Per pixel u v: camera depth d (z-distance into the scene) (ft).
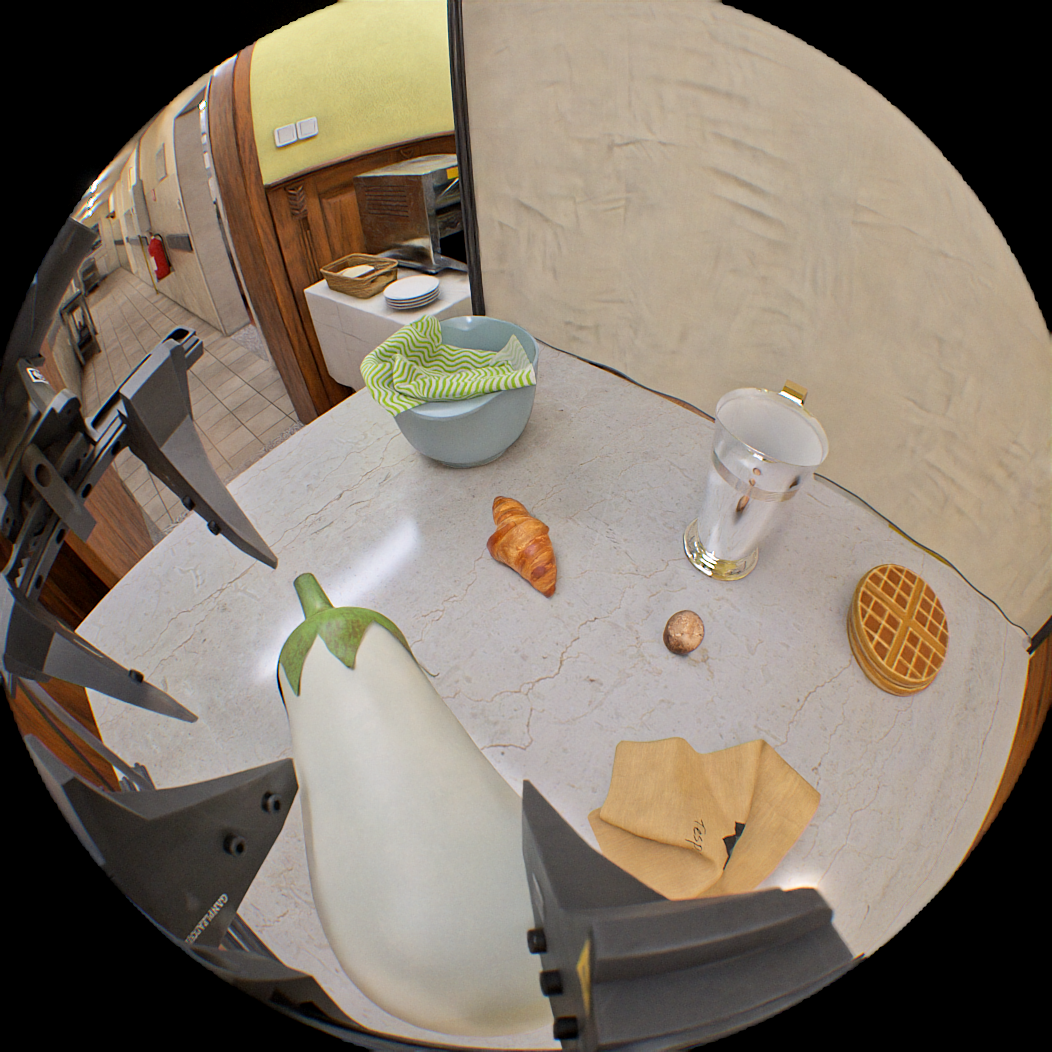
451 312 4.254
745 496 1.434
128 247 17.349
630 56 1.275
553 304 2.653
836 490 2.642
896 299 1.345
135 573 1.908
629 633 1.711
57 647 0.270
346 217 4.819
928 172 0.792
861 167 1.043
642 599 1.797
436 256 4.483
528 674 1.627
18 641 0.213
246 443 6.874
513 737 1.486
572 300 2.552
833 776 1.286
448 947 0.217
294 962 0.887
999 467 1.305
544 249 2.414
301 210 4.260
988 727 1.203
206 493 0.426
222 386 8.094
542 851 0.230
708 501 1.635
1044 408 0.911
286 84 2.913
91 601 3.480
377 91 3.878
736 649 1.642
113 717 1.406
